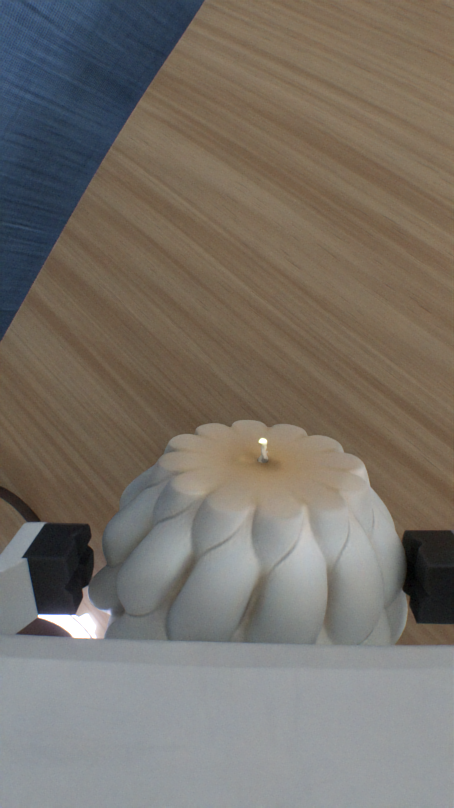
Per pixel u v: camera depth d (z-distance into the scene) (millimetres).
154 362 201
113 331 211
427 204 145
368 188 153
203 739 63
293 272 168
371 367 157
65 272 222
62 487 235
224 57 173
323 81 157
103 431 219
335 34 153
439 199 143
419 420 151
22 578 113
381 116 149
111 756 60
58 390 231
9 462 254
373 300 155
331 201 159
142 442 208
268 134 168
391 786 56
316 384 167
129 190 200
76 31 216
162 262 195
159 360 200
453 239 142
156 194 193
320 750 61
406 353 152
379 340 155
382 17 145
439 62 139
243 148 173
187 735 63
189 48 180
